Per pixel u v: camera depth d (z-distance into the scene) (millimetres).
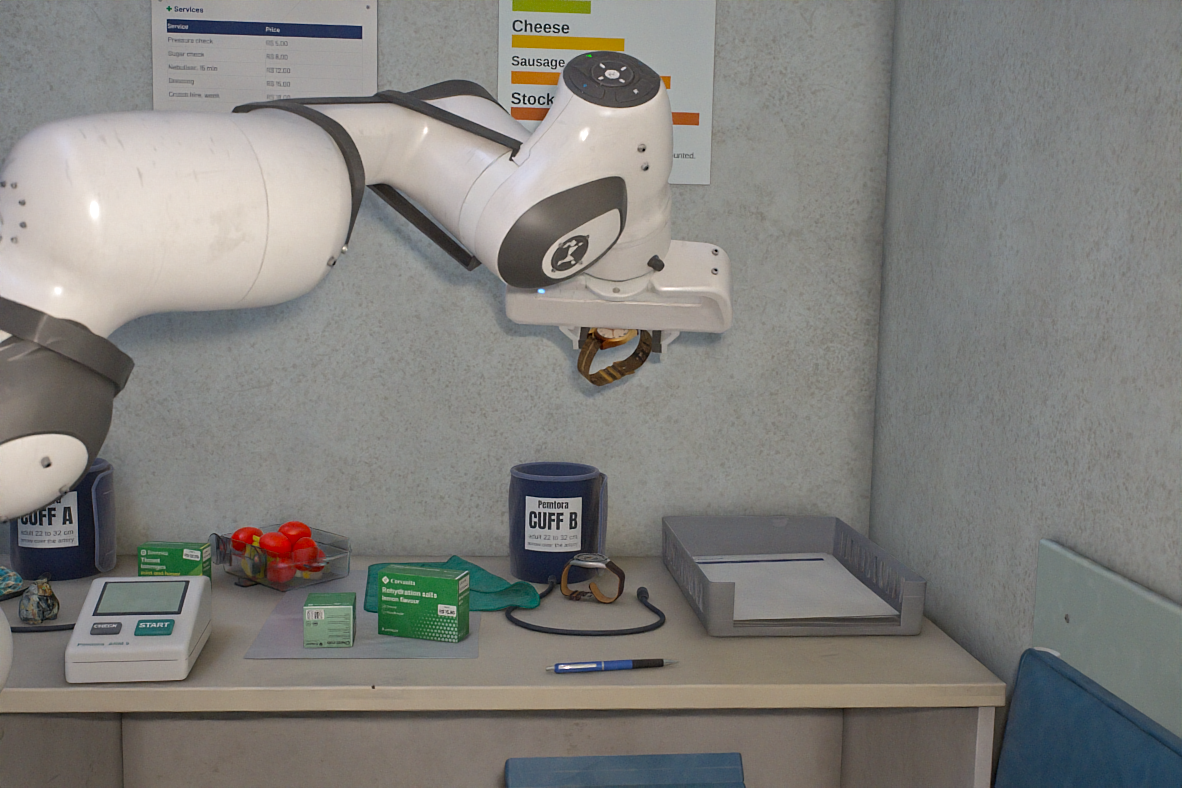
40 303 564
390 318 1614
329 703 1138
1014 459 1222
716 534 1649
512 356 1632
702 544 1648
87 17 1541
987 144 1300
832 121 1626
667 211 906
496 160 814
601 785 1054
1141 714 817
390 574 1281
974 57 1339
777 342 1656
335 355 1614
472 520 1655
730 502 1678
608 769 1062
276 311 1602
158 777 1614
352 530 1644
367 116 791
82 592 1435
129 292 590
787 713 1668
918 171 1514
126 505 1618
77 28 1542
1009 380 1237
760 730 1668
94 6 1540
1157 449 957
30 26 1537
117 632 1143
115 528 1536
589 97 798
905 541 1544
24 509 575
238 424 1616
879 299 1660
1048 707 891
